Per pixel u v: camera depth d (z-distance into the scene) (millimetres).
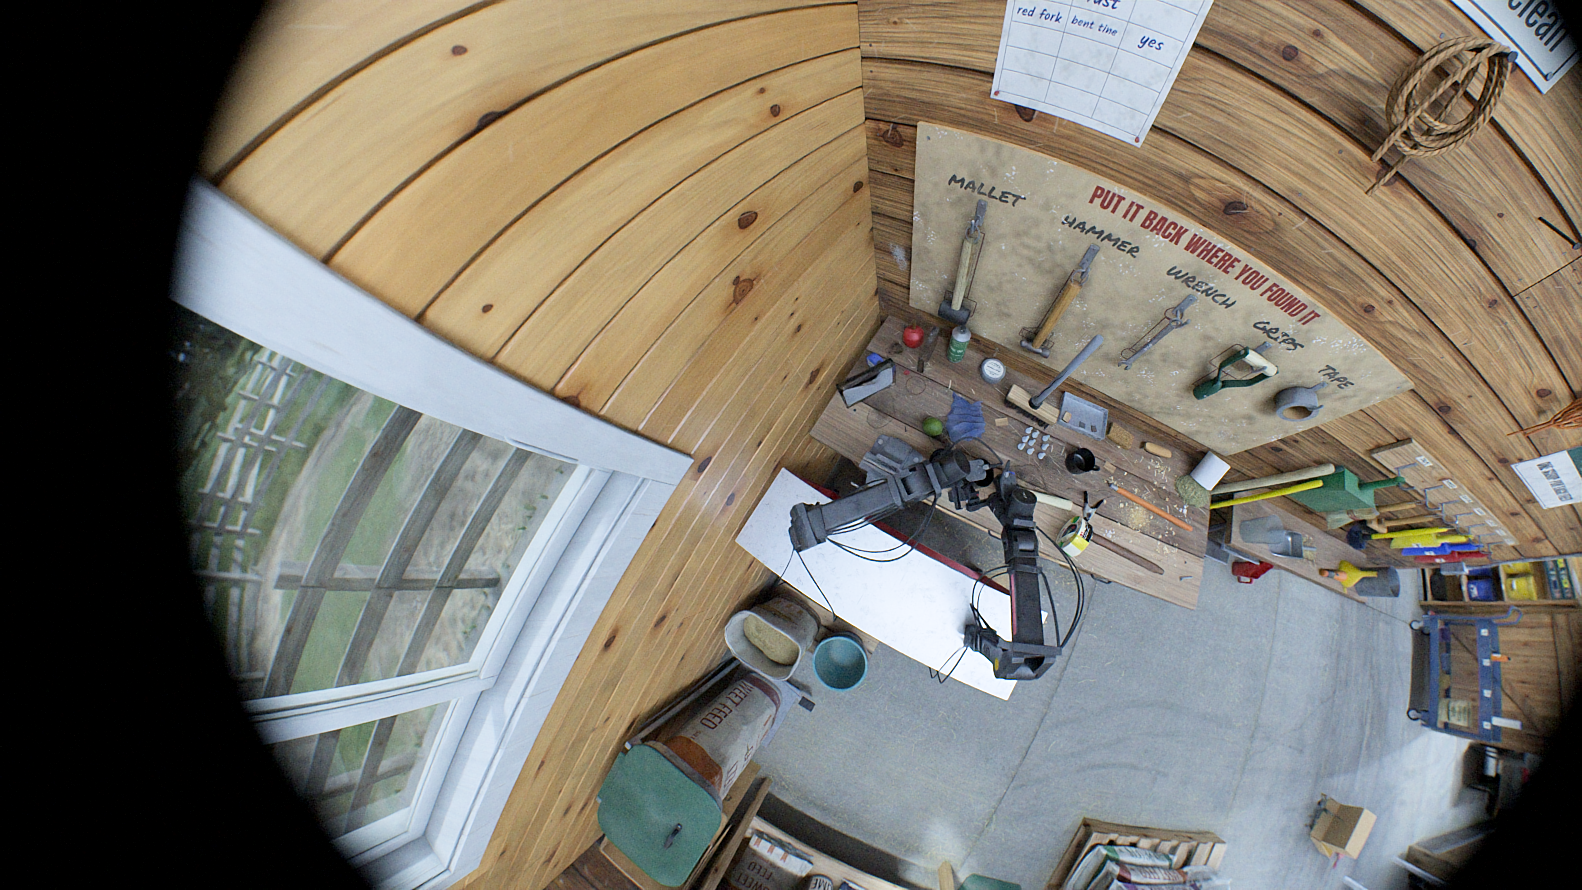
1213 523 1336
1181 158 377
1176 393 789
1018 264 750
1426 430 305
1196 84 280
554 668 295
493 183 144
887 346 1198
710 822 393
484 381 184
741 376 652
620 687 493
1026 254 713
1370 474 498
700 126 313
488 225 155
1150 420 977
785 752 1027
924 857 735
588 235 254
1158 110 340
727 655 1193
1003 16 335
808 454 1232
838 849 747
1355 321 337
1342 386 422
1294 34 154
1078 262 653
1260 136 275
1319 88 177
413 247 102
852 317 1080
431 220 108
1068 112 421
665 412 477
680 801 412
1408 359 282
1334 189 245
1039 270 732
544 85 141
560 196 207
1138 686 1175
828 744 1071
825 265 775
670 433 505
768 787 881
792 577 809
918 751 1070
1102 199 507
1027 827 808
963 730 1129
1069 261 664
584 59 157
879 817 864
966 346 1085
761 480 932
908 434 1036
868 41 447
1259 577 1281
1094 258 622
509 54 103
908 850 759
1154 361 750
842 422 1049
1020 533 601
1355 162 200
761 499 980
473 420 179
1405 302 243
